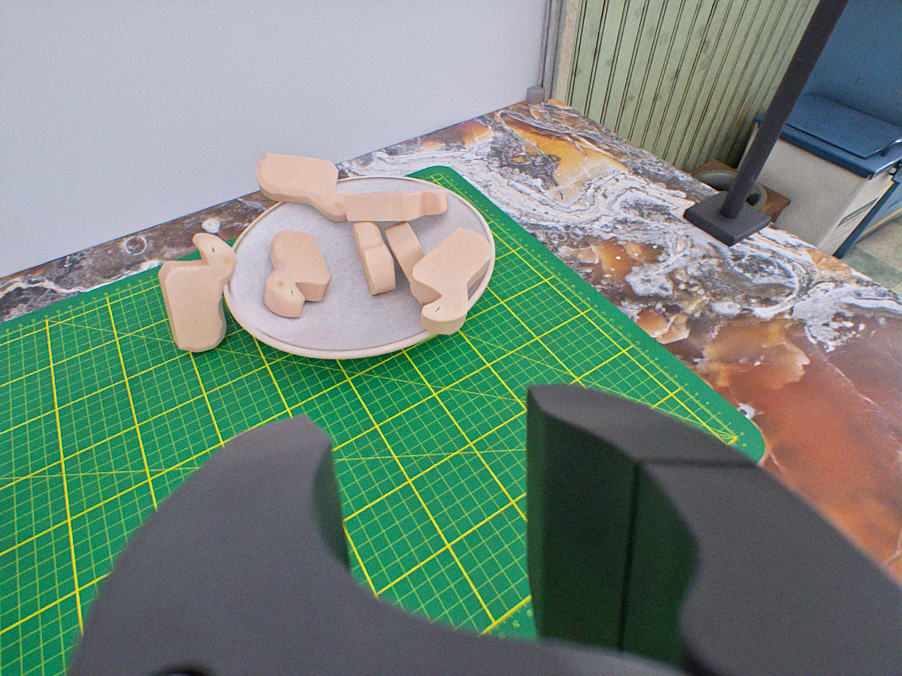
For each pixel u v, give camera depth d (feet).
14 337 1.348
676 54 3.563
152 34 1.336
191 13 1.352
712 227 1.548
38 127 1.332
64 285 1.493
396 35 1.701
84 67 1.303
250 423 1.155
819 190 4.048
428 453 1.094
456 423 1.142
